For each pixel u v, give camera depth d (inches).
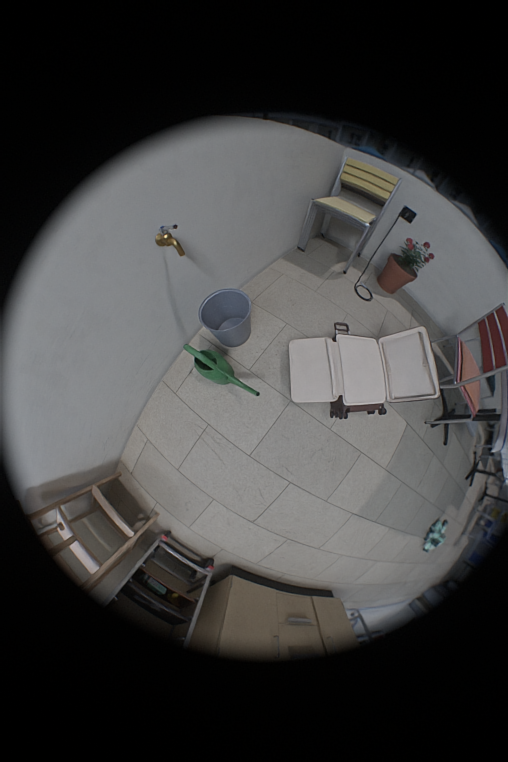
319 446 30.56
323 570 23.59
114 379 18.29
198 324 31.97
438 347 36.62
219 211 13.51
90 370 12.89
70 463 11.49
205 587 14.08
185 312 25.81
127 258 9.41
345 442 30.78
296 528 26.98
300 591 19.78
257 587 17.72
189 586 15.87
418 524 25.41
